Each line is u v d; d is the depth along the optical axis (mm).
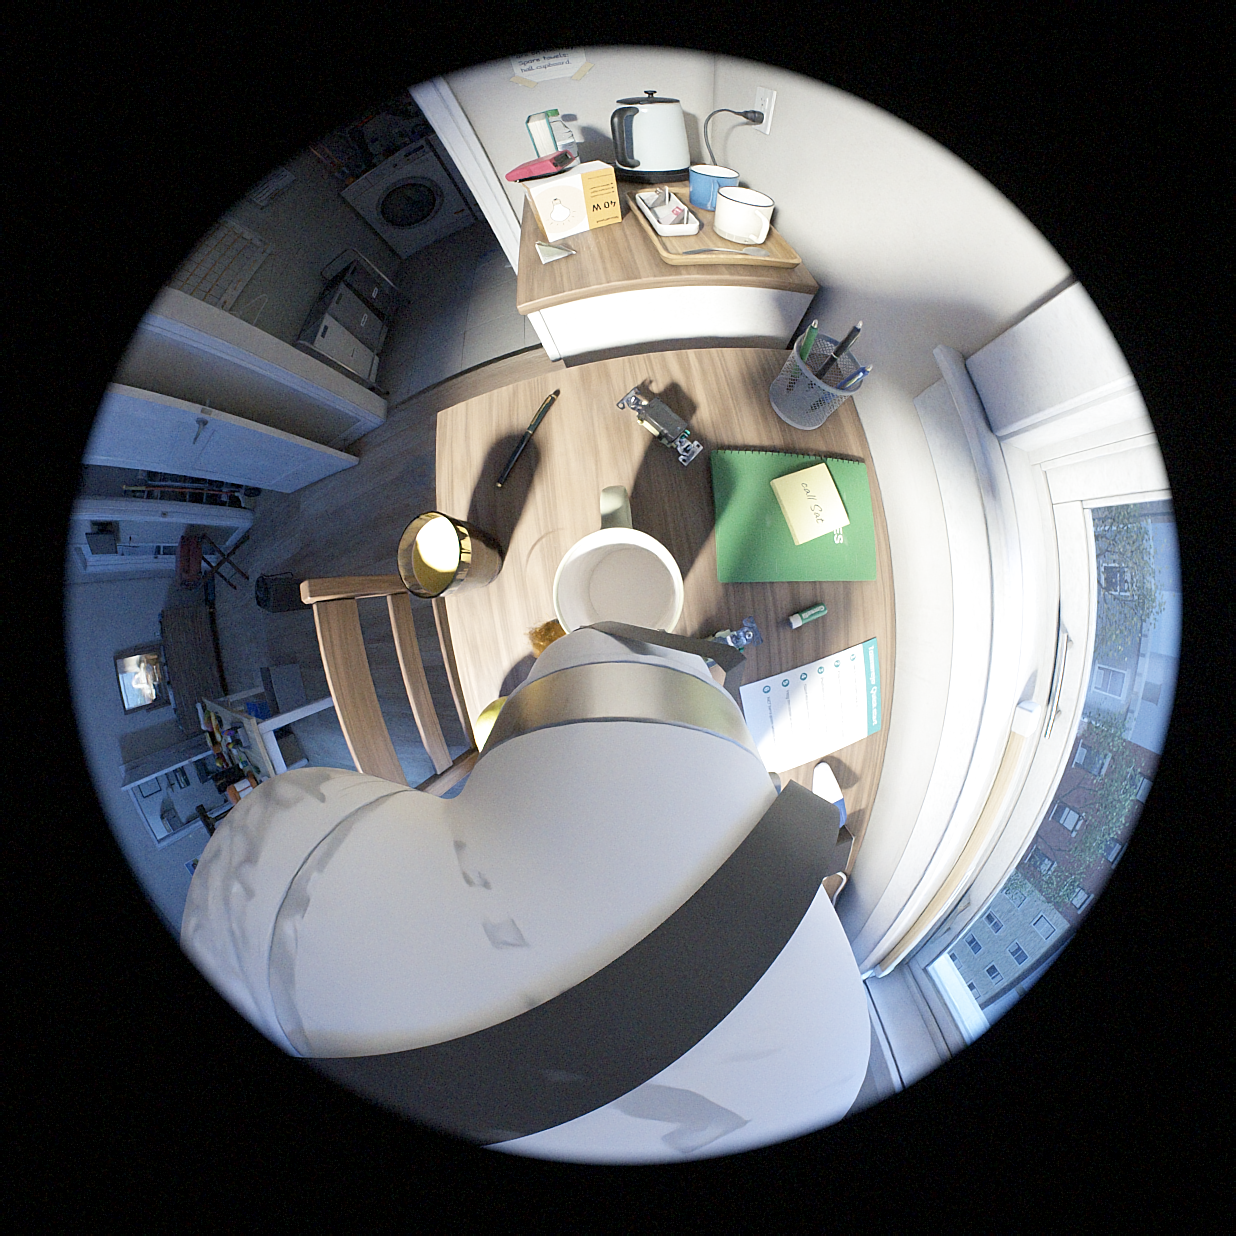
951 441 170
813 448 315
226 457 559
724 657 82
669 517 341
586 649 104
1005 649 132
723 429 326
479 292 1061
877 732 330
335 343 715
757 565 323
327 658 303
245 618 1467
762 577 324
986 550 160
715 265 255
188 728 906
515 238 448
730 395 321
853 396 317
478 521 364
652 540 225
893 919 191
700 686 69
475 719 386
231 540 1363
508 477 356
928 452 218
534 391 344
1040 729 110
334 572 1257
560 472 349
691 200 220
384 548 1204
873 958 166
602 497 248
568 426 344
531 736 52
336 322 664
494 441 355
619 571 348
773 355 308
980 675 174
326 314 580
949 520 204
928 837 200
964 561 192
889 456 289
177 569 704
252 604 1430
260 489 1349
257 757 548
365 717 344
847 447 309
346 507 1221
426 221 780
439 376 1117
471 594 372
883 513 310
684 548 342
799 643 336
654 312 341
